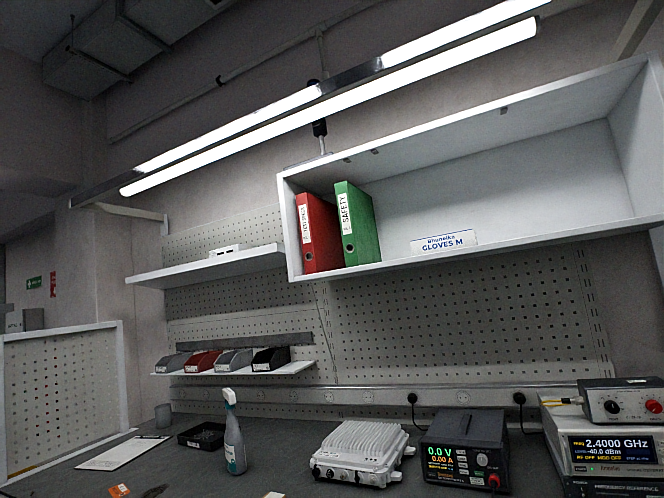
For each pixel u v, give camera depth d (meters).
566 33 1.194
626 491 0.681
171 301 1.952
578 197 1.114
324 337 1.489
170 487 1.044
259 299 1.664
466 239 1.063
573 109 1.007
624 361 1.060
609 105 1.008
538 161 1.175
